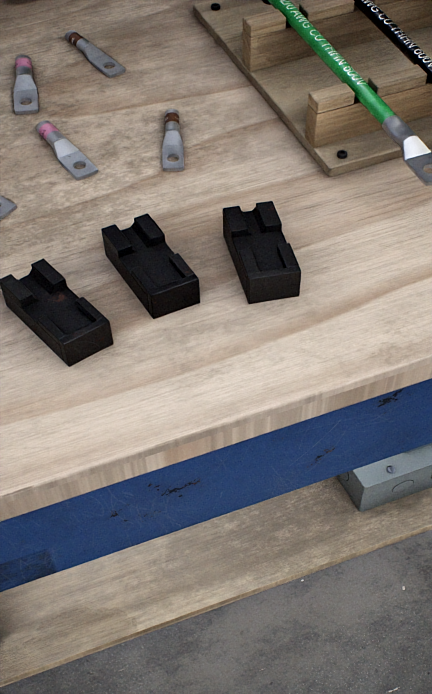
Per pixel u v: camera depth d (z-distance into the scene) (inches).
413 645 57.34
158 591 51.10
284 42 35.57
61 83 36.59
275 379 28.94
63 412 28.37
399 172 33.76
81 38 37.41
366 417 34.69
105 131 35.08
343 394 29.34
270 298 30.50
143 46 37.77
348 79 32.87
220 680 56.30
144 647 57.44
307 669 56.61
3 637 49.80
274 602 58.92
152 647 57.44
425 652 57.10
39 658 49.17
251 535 52.85
